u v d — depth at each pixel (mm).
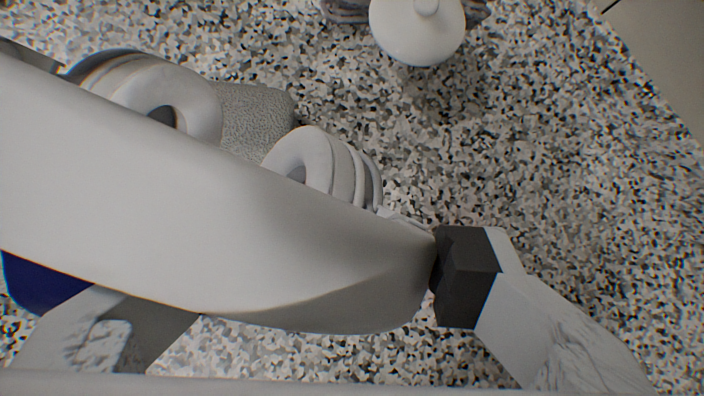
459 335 394
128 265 59
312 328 76
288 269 68
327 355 377
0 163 55
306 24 413
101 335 64
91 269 58
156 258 60
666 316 423
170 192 59
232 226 63
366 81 413
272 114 347
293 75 405
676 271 430
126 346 64
